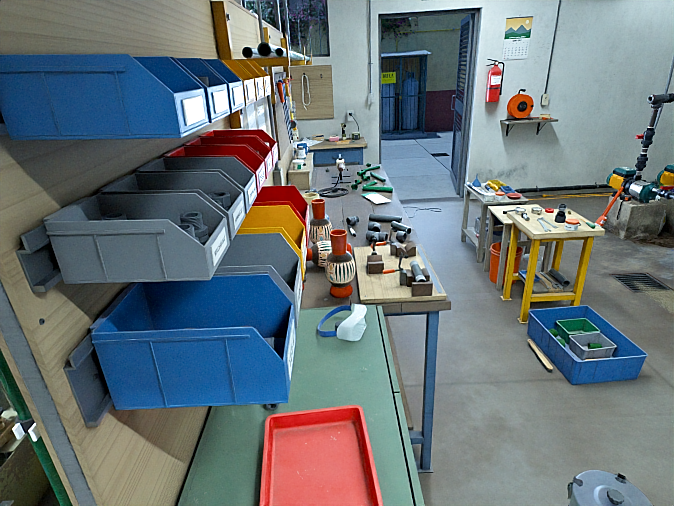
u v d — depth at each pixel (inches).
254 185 29.92
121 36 26.70
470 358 98.97
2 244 16.45
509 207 128.84
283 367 21.60
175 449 31.55
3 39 17.15
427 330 61.05
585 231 98.92
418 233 171.85
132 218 21.95
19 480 37.71
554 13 176.64
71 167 20.90
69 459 20.78
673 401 84.54
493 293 125.50
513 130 195.94
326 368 43.19
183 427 33.24
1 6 17.18
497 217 122.75
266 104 83.60
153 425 28.19
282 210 38.68
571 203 196.11
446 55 380.38
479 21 179.49
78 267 18.65
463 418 82.71
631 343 91.44
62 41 20.83
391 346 90.78
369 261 65.21
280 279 27.36
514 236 113.70
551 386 89.57
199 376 21.74
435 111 400.08
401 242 76.24
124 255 18.44
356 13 175.19
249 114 65.82
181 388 22.05
